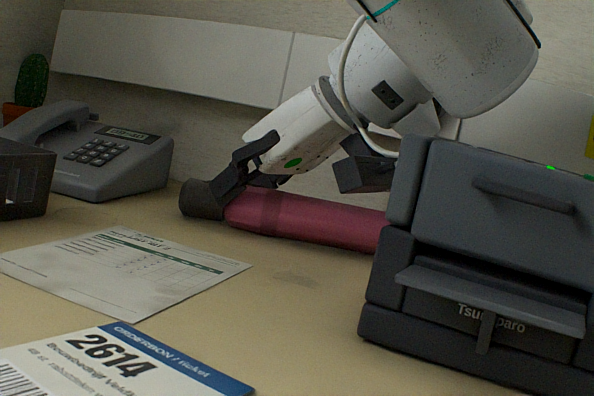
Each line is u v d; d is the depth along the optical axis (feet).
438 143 1.350
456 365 1.378
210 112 3.122
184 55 2.965
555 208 1.179
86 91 3.471
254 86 2.820
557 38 2.365
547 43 2.387
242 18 2.992
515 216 1.289
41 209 1.971
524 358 1.307
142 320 1.343
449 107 1.651
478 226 1.327
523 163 1.276
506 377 1.328
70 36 3.284
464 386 1.324
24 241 1.697
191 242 2.074
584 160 2.235
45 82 3.133
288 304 1.655
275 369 1.241
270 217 2.308
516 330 1.310
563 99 2.244
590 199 1.211
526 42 1.526
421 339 1.408
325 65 2.662
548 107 2.275
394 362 1.395
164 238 2.053
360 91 1.930
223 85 2.888
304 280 1.905
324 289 1.854
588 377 1.243
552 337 1.274
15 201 1.853
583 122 2.219
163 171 2.848
